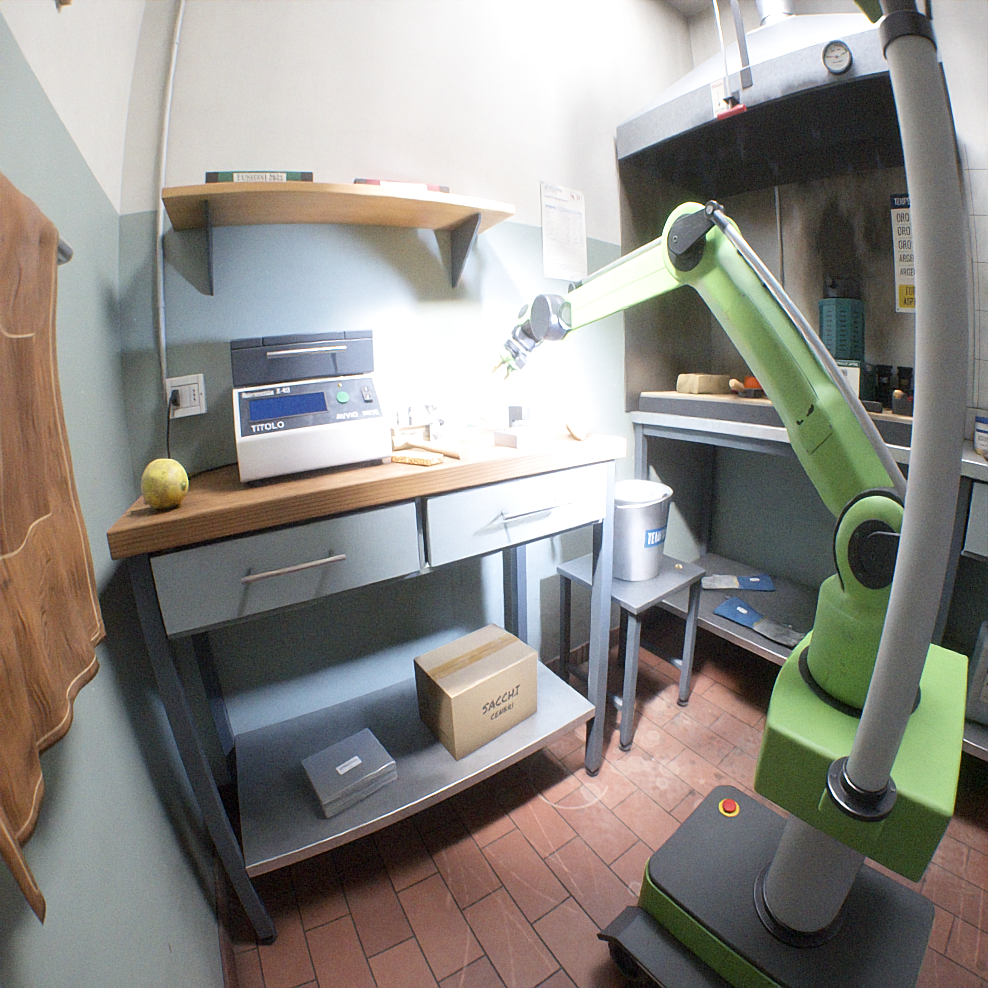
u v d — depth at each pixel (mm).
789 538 1821
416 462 851
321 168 1027
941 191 217
